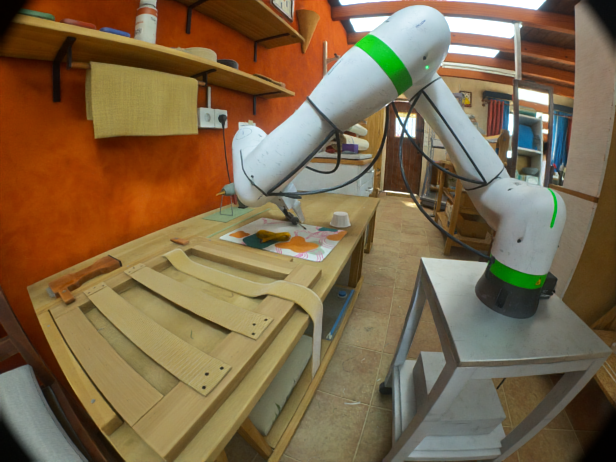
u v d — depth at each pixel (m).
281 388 0.629
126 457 0.133
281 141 0.413
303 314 0.386
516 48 1.402
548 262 0.301
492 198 0.422
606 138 0.441
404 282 1.613
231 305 0.365
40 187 0.388
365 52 0.311
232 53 0.954
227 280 0.477
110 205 0.602
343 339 1.116
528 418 0.320
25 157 0.337
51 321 0.256
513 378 0.728
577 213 0.618
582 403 0.491
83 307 0.315
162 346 0.263
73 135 0.446
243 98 1.115
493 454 0.355
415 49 0.285
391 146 4.726
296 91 1.625
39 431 0.151
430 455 0.402
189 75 0.727
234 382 0.238
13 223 0.330
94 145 0.514
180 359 0.248
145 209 0.732
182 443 0.156
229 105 1.034
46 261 0.419
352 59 0.321
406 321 0.666
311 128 0.394
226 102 1.010
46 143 0.381
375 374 0.897
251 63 1.100
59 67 0.348
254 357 0.277
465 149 0.441
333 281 0.506
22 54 0.250
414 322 0.644
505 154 1.738
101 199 0.569
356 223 0.852
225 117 0.944
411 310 0.634
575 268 0.609
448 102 0.441
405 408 0.545
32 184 0.366
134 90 0.482
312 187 1.466
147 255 0.527
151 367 0.249
